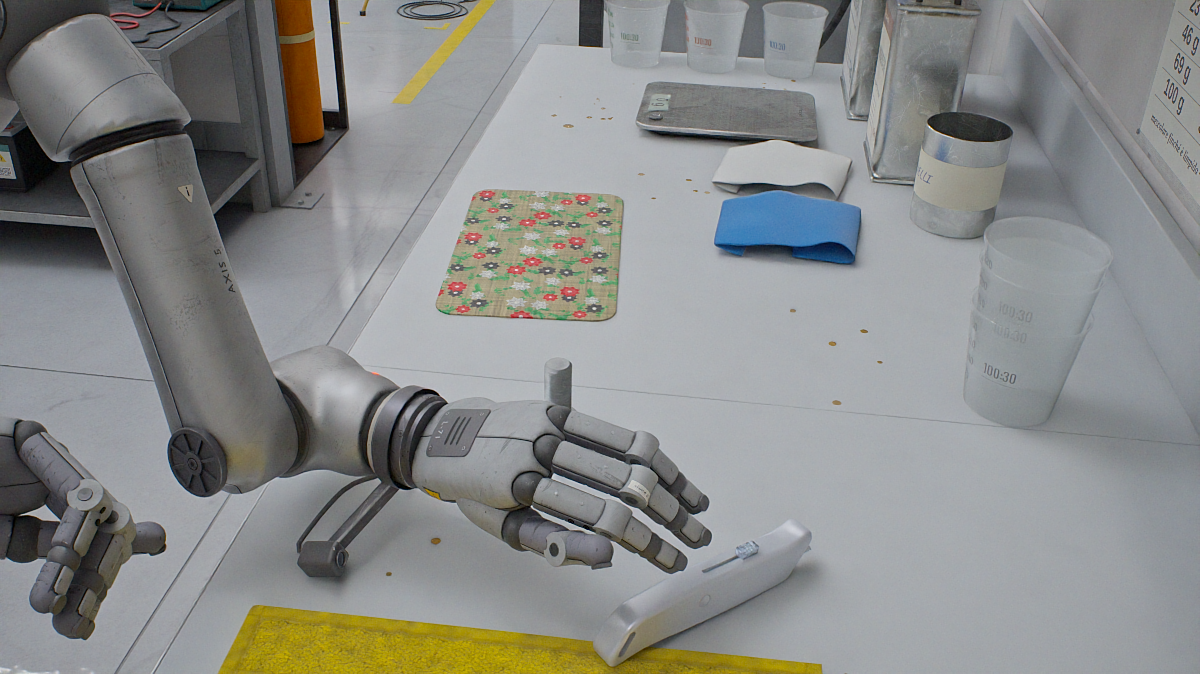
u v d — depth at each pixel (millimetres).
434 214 1150
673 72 1565
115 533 536
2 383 2447
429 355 919
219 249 664
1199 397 851
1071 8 1352
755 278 1048
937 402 879
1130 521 760
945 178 1106
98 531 534
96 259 2955
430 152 3641
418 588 690
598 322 972
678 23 2033
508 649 644
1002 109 1474
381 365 905
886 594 696
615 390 883
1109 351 952
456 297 999
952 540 740
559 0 5298
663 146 1325
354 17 4974
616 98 1466
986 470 806
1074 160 1220
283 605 674
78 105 618
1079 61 1303
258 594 682
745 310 996
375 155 3609
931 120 1140
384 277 2907
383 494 697
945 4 1148
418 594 686
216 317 652
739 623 672
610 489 609
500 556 717
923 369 920
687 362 920
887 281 1050
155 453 2249
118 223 634
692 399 875
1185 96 962
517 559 715
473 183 1219
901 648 657
